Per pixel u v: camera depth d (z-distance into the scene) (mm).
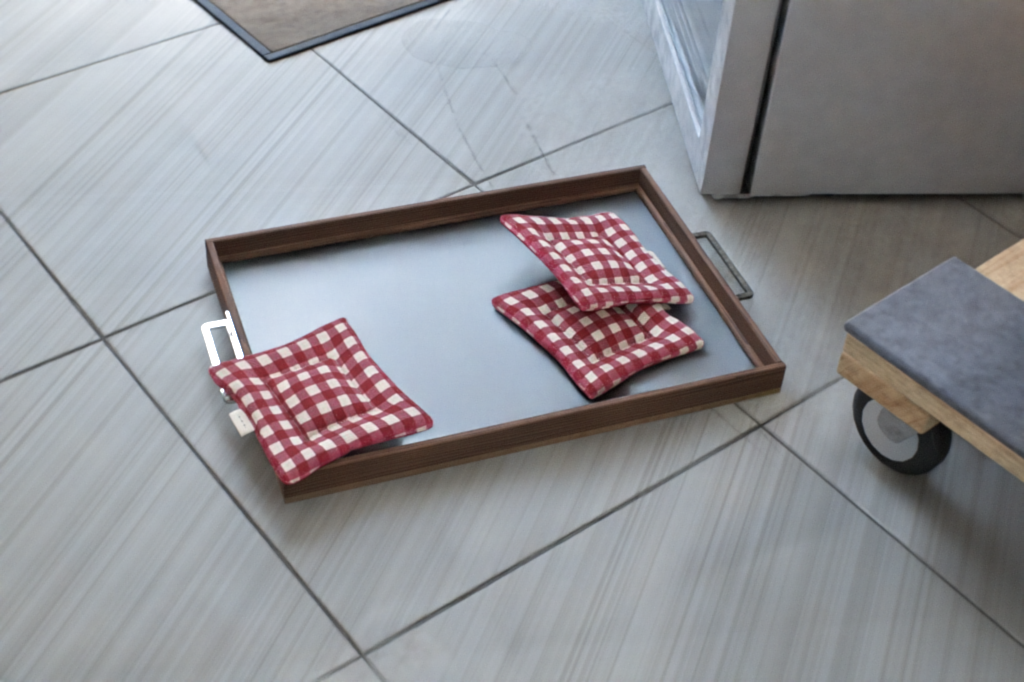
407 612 1077
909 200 1487
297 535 1124
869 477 1203
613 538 1141
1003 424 1022
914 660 1071
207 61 1600
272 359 1202
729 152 1412
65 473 1156
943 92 1384
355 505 1149
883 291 1379
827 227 1443
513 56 1643
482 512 1151
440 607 1082
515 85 1600
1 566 1085
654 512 1163
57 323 1281
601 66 1639
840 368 1121
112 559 1097
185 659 1036
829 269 1398
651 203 1434
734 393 1248
